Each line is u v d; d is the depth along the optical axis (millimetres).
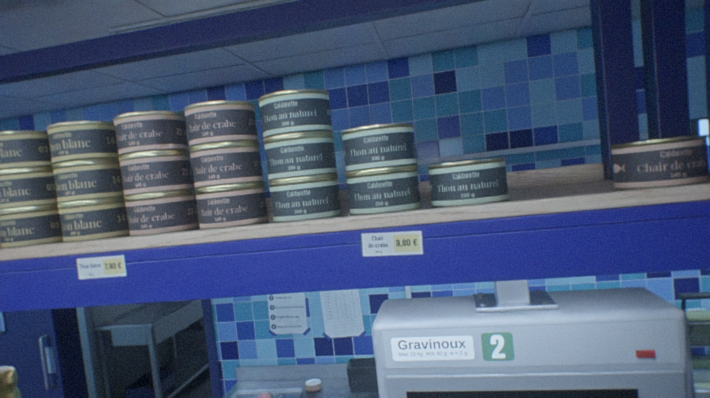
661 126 684
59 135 573
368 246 463
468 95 2439
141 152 554
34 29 1596
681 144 447
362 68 2531
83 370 3181
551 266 433
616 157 487
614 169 493
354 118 2560
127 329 4405
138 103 2798
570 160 2372
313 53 2243
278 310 2733
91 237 580
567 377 612
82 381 3164
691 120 2217
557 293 710
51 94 2523
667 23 672
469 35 2241
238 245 490
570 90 2347
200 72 2374
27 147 598
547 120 2377
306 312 2703
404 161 508
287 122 518
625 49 686
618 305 626
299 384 2667
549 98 2368
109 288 523
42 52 868
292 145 519
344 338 2671
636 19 2268
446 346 642
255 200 556
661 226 413
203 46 822
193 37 811
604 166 726
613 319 601
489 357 632
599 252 424
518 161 2418
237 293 494
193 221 588
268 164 542
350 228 468
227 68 2349
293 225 479
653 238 415
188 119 550
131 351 4912
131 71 2233
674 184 451
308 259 477
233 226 543
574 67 2335
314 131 522
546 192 596
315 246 476
